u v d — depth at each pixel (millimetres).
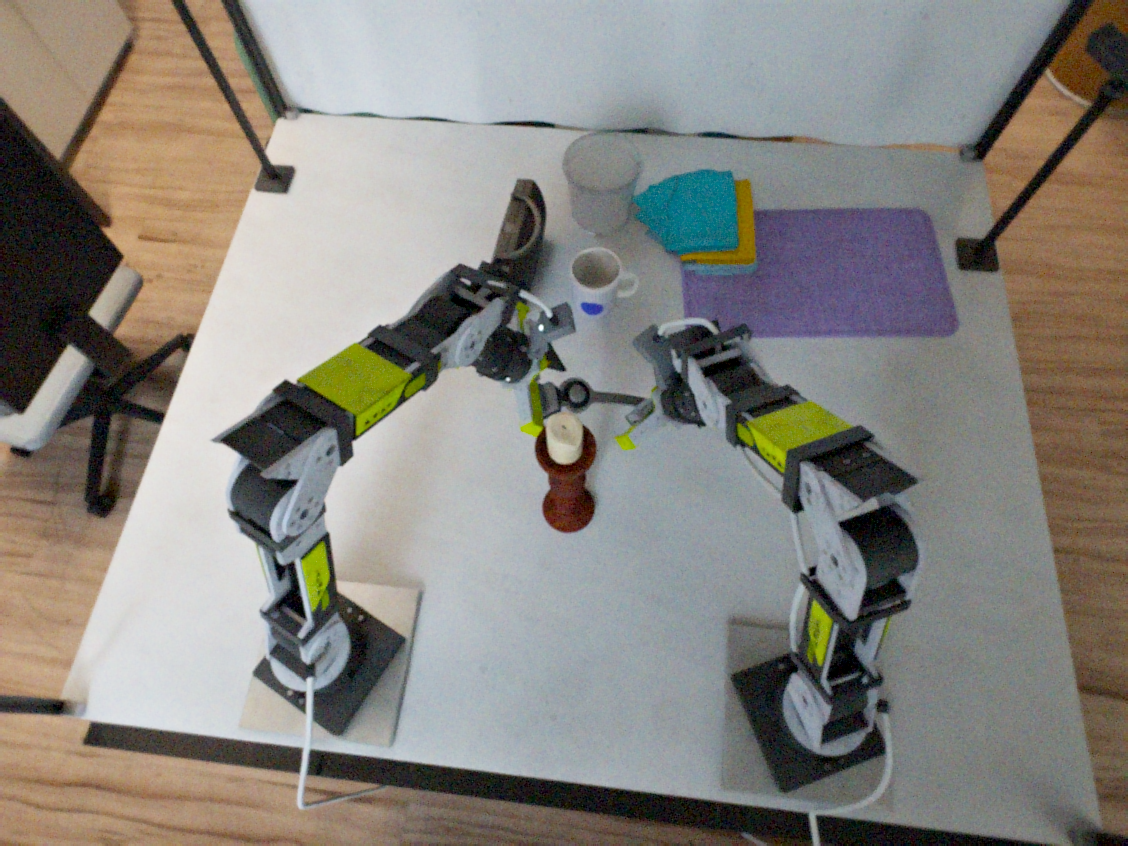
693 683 907
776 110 1239
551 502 999
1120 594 1703
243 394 1103
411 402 1088
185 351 2052
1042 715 878
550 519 993
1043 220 2173
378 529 1005
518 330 889
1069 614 1688
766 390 729
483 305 762
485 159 1291
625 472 1029
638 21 1115
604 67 1190
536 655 927
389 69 1247
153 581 984
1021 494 997
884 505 600
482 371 838
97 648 949
